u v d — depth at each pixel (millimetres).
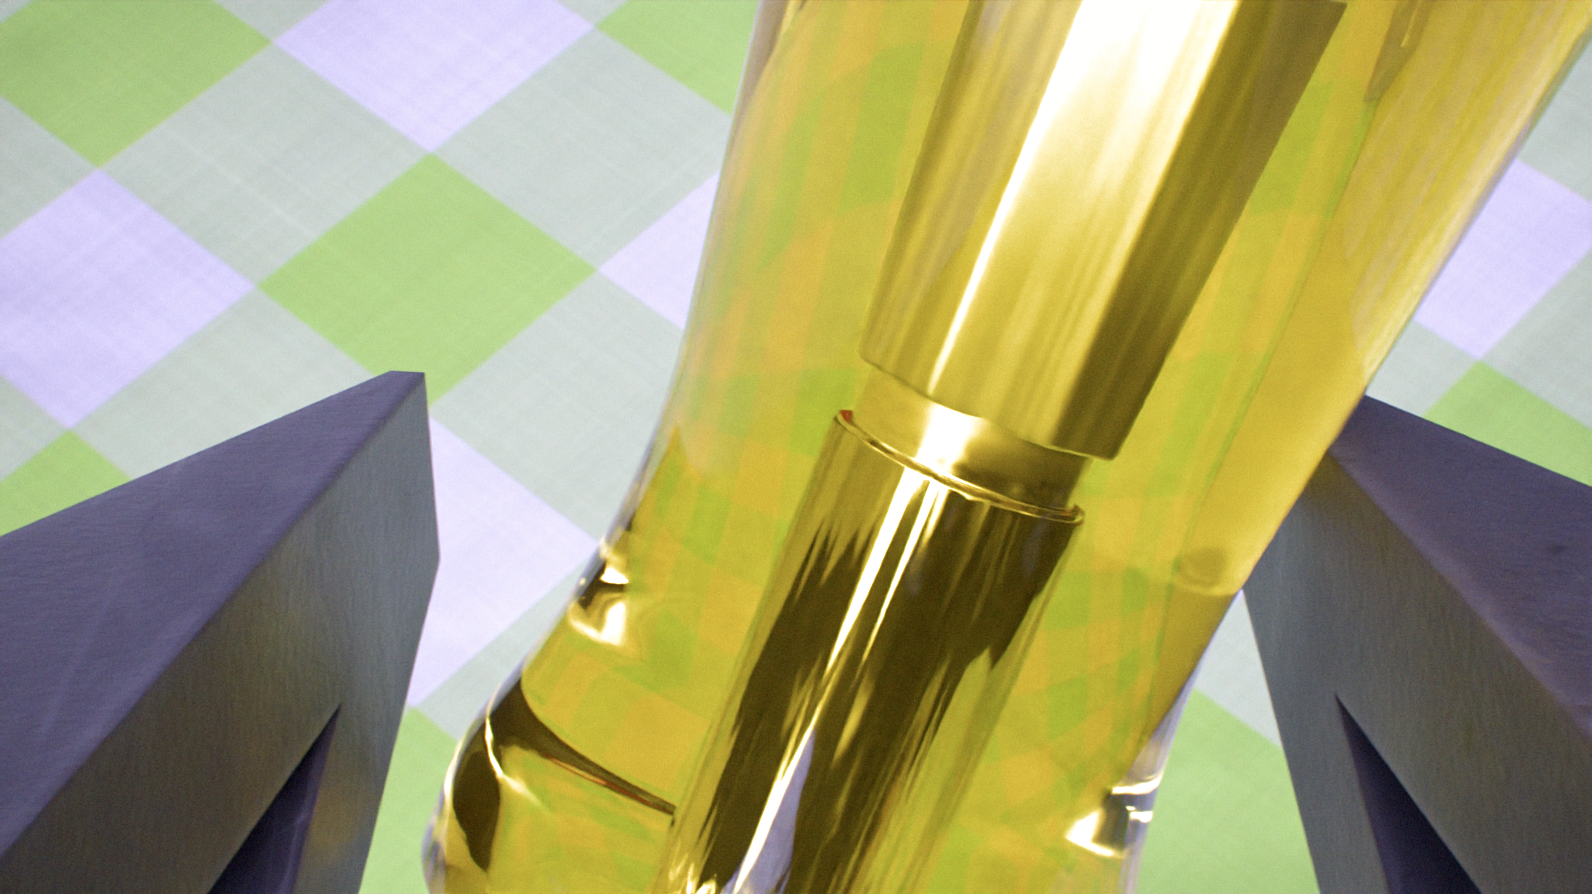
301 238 493
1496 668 108
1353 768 128
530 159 502
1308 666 135
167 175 502
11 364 480
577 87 511
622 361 477
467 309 484
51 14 523
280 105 510
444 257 490
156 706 105
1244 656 444
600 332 481
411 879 426
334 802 131
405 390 140
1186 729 437
